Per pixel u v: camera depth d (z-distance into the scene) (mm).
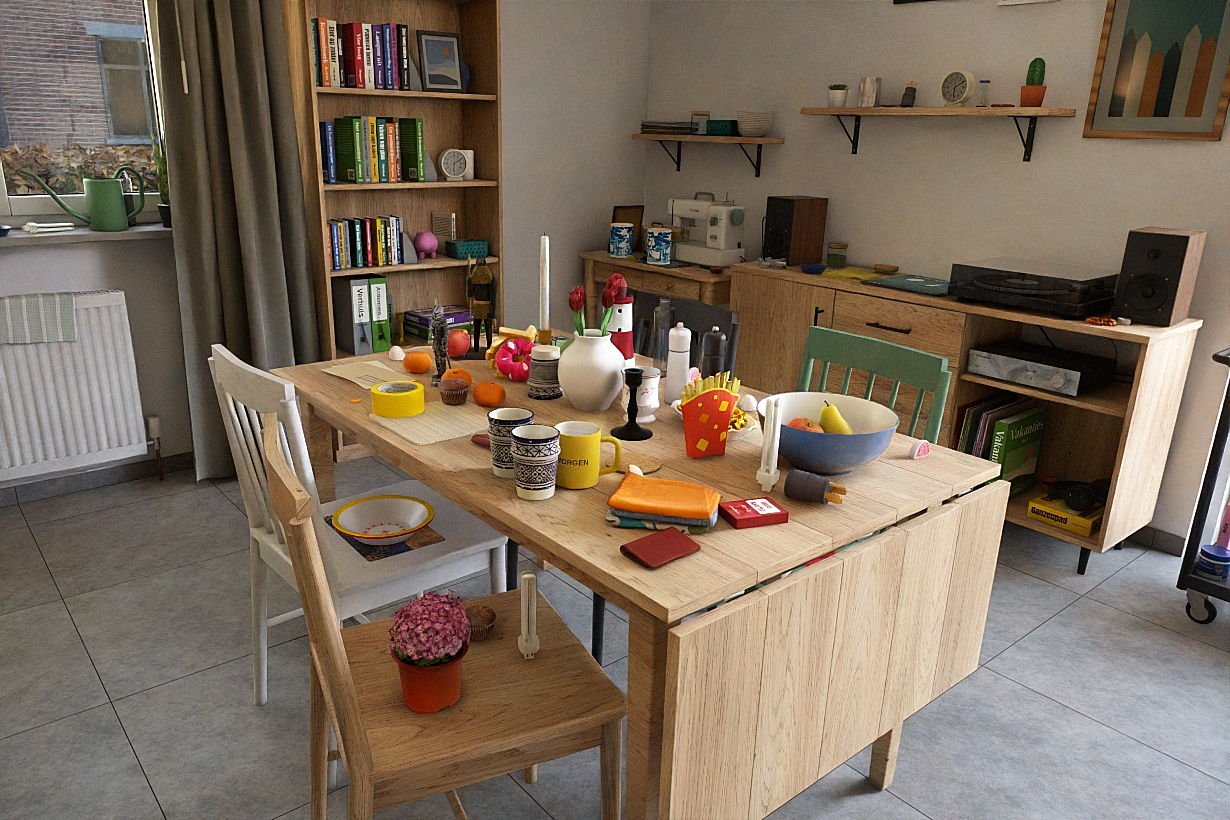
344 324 3525
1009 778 1914
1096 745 2025
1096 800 1856
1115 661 2353
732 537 1306
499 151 3660
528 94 4044
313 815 1648
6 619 2423
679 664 1113
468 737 1312
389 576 1788
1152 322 2626
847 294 3234
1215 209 2703
